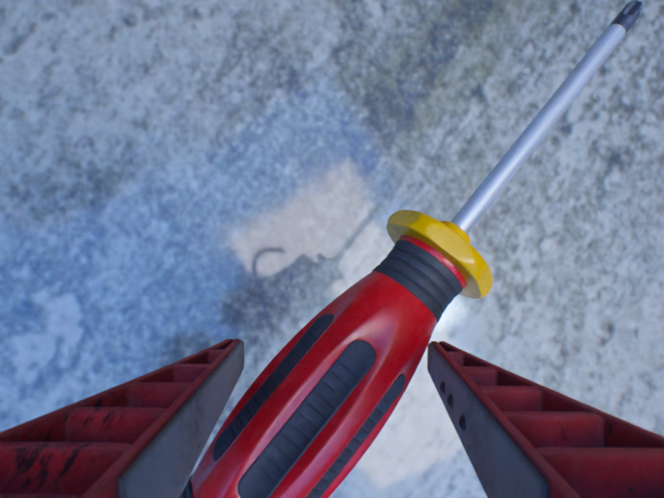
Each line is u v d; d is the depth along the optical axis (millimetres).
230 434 114
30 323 248
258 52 271
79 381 249
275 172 268
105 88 259
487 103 286
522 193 285
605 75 297
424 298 118
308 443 107
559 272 285
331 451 106
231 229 263
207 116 265
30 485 67
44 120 255
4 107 253
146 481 66
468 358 118
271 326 263
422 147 279
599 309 287
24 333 247
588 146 292
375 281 121
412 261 121
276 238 266
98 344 251
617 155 294
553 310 284
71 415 80
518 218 284
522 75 290
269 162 268
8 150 252
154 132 261
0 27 255
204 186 263
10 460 66
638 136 297
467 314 277
